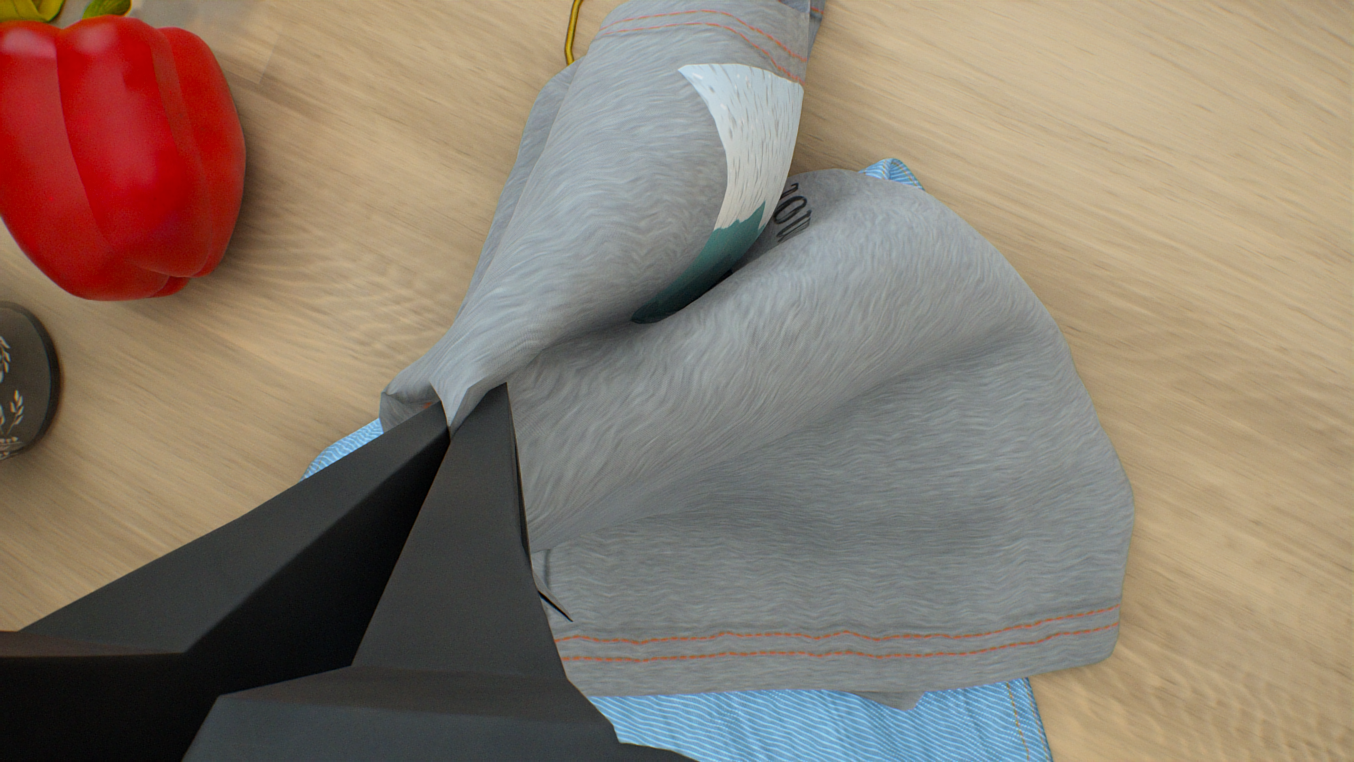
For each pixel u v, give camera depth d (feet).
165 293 0.990
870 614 0.916
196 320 1.061
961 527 0.855
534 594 0.260
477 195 0.997
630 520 0.839
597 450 0.453
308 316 1.037
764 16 0.692
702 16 0.650
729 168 0.584
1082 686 0.913
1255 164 0.864
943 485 0.829
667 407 0.479
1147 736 0.904
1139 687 0.904
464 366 0.382
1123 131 0.884
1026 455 0.815
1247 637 0.884
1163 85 0.875
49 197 0.839
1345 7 0.839
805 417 0.614
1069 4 0.886
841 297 0.590
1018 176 0.902
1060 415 0.815
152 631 0.247
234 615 0.257
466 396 0.373
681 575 0.927
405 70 1.004
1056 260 0.899
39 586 1.120
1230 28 0.861
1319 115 0.850
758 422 0.550
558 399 0.452
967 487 0.825
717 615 0.929
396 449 0.346
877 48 0.919
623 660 0.908
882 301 0.616
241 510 1.062
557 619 0.900
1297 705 0.877
